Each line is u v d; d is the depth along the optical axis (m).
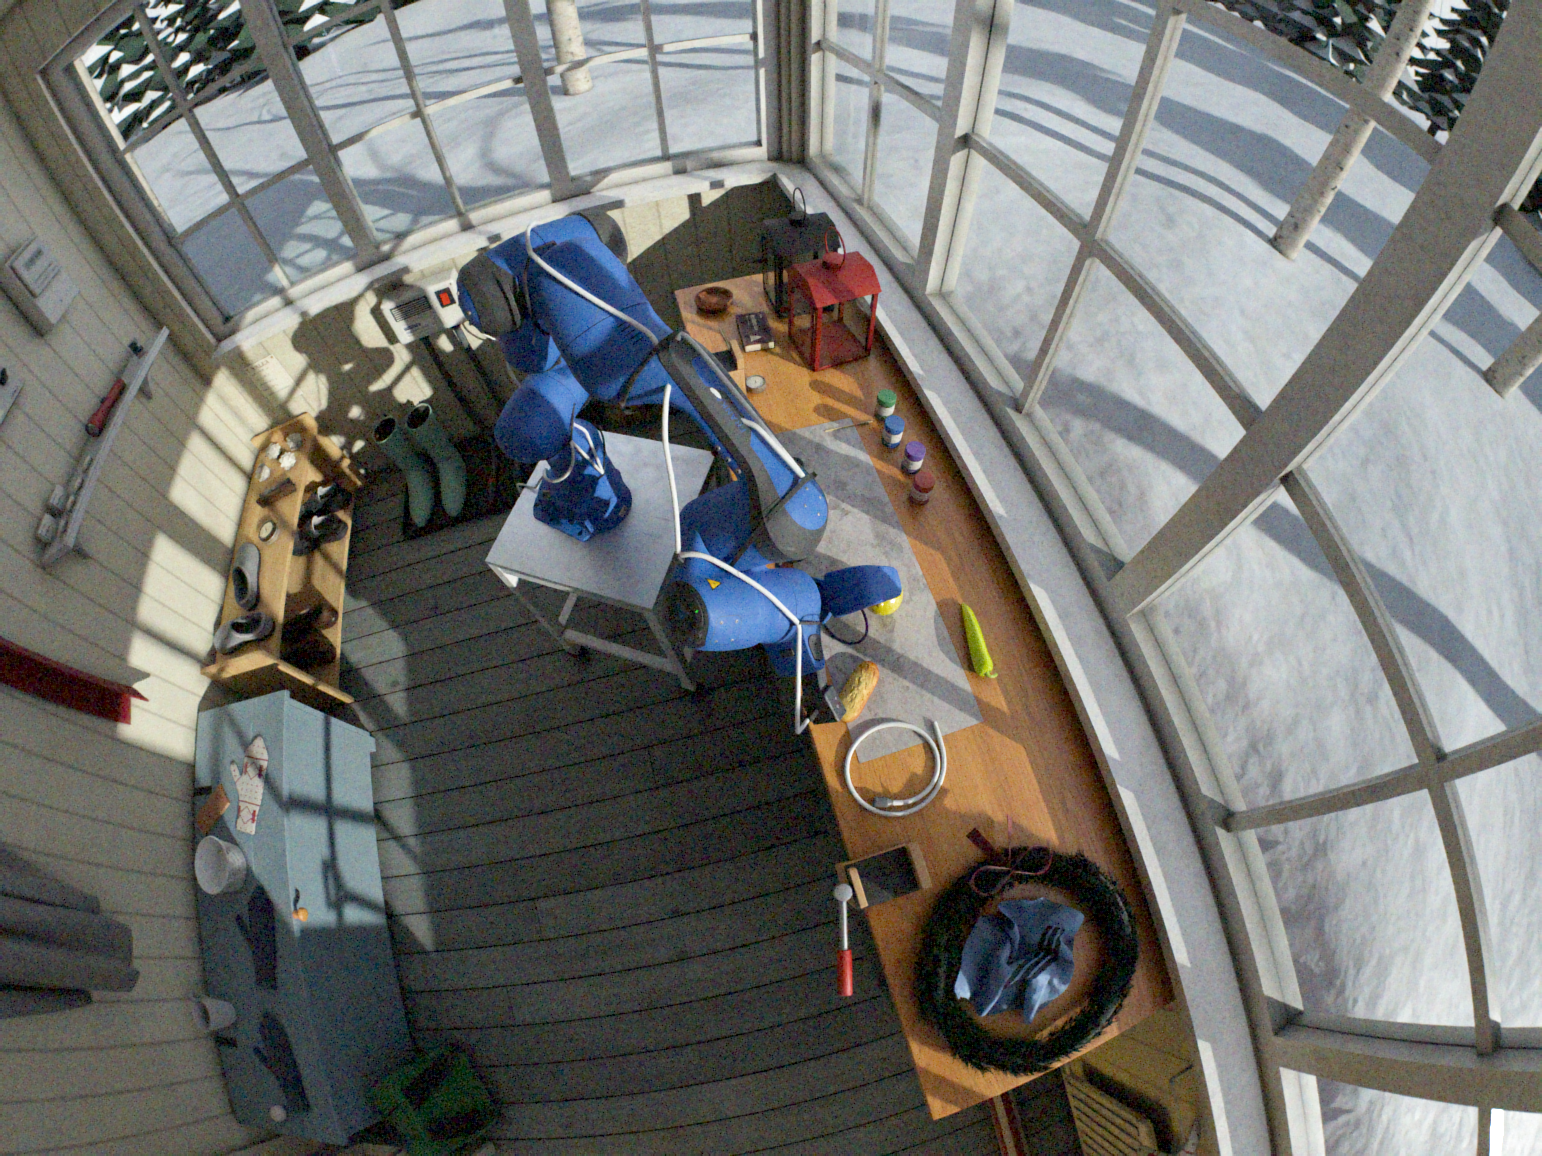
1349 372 0.335
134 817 0.827
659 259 1.738
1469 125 0.127
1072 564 0.869
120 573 0.969
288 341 1.455
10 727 0.522
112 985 0.489
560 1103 1.107
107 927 0.554
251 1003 0.811
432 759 1.569
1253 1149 0.396
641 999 1.264
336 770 1.335
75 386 0.806
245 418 1.607
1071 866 0.666
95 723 0.788
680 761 1.572
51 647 0.692
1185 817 0.672
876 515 0.978
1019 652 0.859
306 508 1.838
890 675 0.850
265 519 1.532
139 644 1.003
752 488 0.553
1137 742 0.731
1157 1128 0.658
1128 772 0.712
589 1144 1.049
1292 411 0.413
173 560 1.195
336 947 1.043
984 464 0.962
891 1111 1.096
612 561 1.154
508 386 1.998
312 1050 0.783
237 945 0.876
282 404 1.642
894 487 1.005
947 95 0.762
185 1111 0.526
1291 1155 0.347
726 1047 1.202
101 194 0.707
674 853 1.454
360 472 2.013
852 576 0.690
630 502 1.211
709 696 1.658
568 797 1.525
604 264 0.529
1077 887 0.659
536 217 1.434
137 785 0.872
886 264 1.243
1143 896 0.670
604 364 0.543
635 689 1.672
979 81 0.706
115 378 0.963
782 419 1.084
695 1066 1.176
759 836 1.472
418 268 1.403
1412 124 0.181
